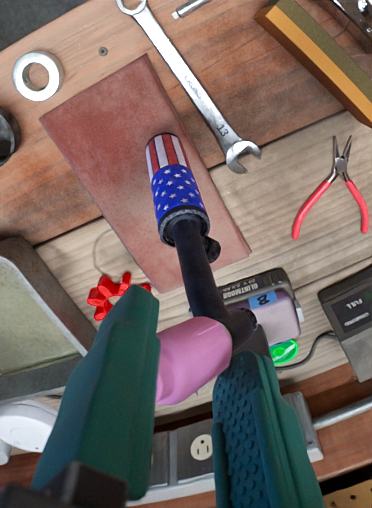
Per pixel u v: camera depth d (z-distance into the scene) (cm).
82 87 31.3
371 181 37.7
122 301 11.4
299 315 37.8
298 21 25.8
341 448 39.7
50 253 38.1
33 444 48.8
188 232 19.9
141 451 6.4
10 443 48.7
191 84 31.4
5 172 33.9
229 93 32.7
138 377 8.1
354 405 42.3
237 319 15.9
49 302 35.3
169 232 21.2
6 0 102.4
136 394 7.6
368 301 38.5
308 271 41.9
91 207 36.2
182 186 22.3
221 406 12.2
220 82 32.2
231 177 36.1
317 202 38.1
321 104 33.8
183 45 30.6
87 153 32.9
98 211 36.4
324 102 33.7
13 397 39.9
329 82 29.3
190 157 33.7
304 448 9.4
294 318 37.7
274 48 31.3
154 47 30.5
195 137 34.1
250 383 11.7
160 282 39.6
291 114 34.0
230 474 9.4
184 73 30.9
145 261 38.4
